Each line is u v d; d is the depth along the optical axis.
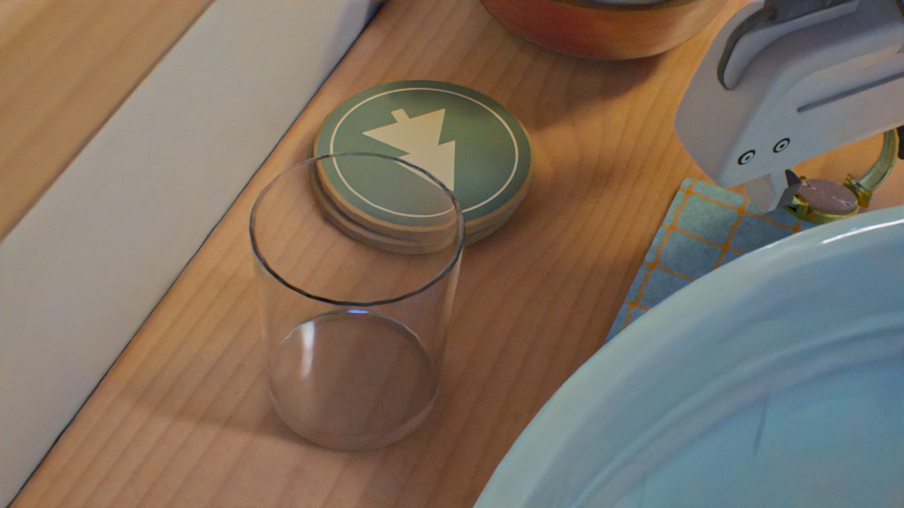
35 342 0.633
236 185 0.775
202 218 0.749
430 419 0.691
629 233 0.772
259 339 0.715
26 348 0.628
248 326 0.719
